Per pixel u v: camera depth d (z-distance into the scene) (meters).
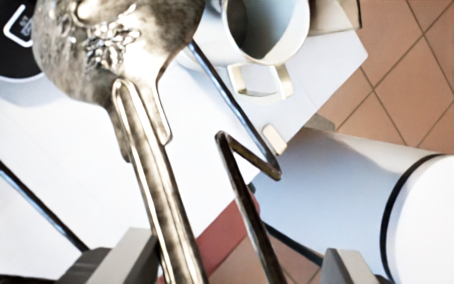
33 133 0.464
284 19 0.514
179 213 0.107
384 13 1.738
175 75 0.537
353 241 1.083
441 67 1.928
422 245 1.015
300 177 1.244
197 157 0.558
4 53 0.430
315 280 1.651
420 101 1.873
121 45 0.129
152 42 0.131
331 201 1.139
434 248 1.035
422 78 1.870
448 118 1.971
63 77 0.137
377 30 1.725
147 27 0.133
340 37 0.660
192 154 0.554
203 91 0.556
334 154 1.220
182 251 0.104
